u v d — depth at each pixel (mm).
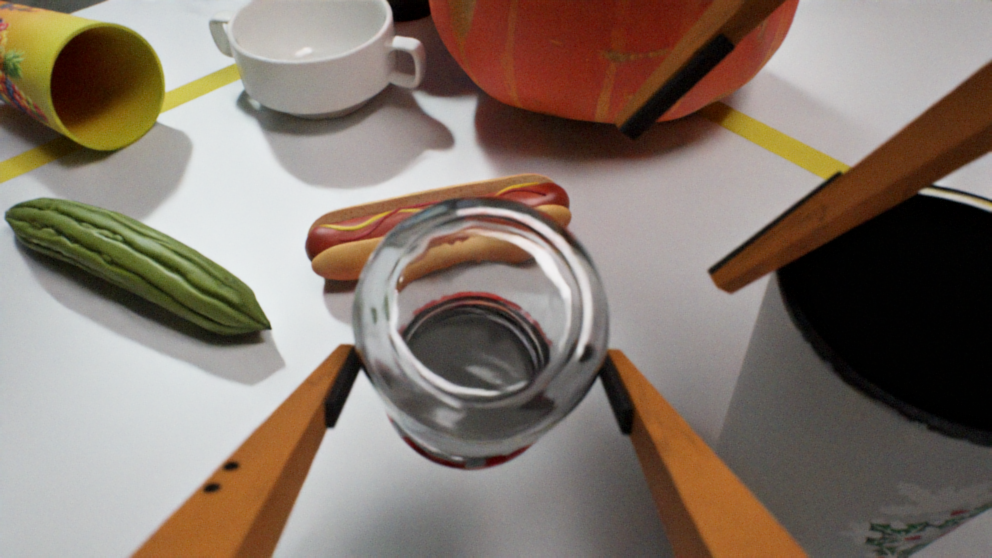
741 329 359
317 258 363
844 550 216
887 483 179
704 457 116
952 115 120
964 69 511
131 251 353
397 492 304
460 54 433
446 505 300
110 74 495
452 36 429
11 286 388
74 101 501
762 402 205
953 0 578
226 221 420
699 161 448
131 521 298
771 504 223
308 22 516
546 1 366
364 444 320
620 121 176
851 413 169
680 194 428
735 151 454
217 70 529
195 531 93
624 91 394
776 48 422
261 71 440
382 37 453
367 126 479
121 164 457
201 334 364
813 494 202
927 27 551
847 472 185
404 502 301
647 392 142
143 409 334
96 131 475
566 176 441
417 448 204
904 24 554
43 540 293
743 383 222
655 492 119
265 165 454
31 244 386
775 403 197
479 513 297
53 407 336
